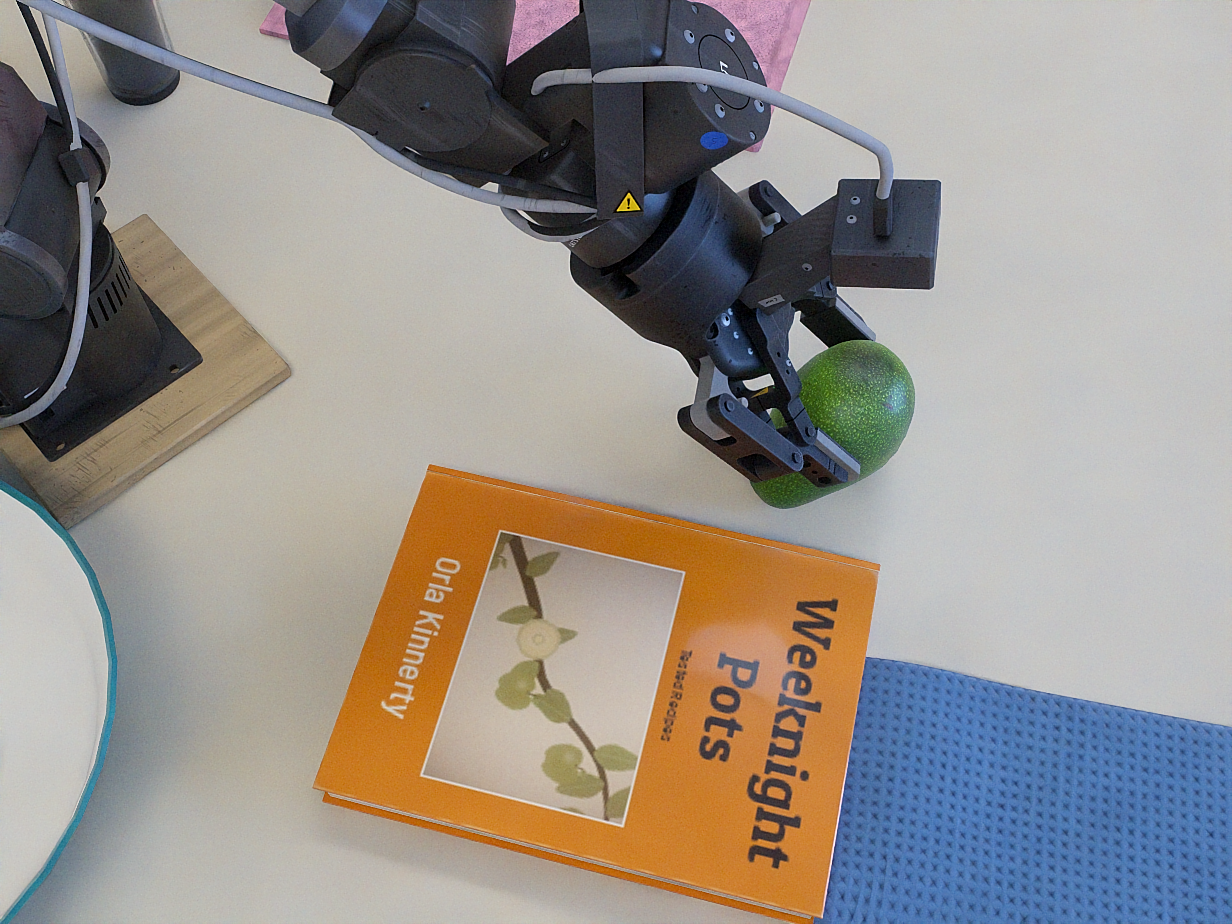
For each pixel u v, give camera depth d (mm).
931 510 693
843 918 588
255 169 803
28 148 591
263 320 749
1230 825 610
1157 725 632
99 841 608
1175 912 592
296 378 731
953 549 682
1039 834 608
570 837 583
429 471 673
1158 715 635
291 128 820
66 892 597
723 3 869
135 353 692
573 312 753
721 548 652
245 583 671
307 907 594
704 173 559
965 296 760
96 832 610
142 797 618
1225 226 786
